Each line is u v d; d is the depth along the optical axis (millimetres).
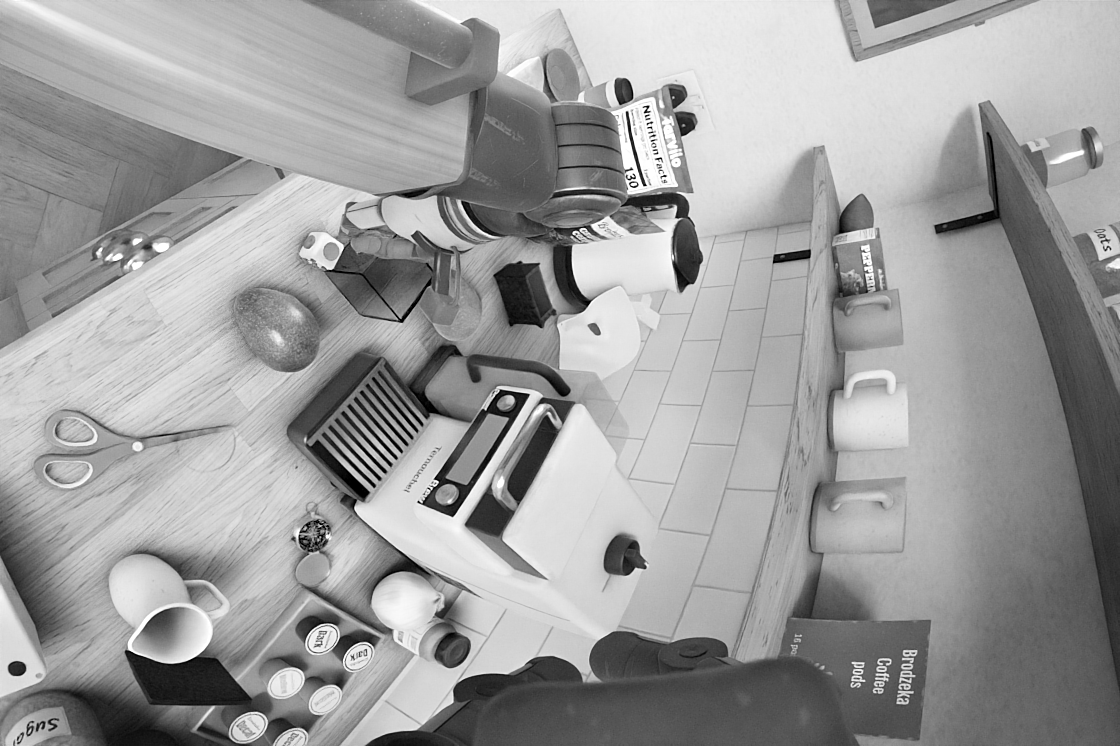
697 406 671
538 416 330
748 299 860
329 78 169
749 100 1004
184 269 416
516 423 365
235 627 258
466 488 308
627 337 792
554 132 266
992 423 376
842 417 428
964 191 801
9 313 645
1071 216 567
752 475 504
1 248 773
